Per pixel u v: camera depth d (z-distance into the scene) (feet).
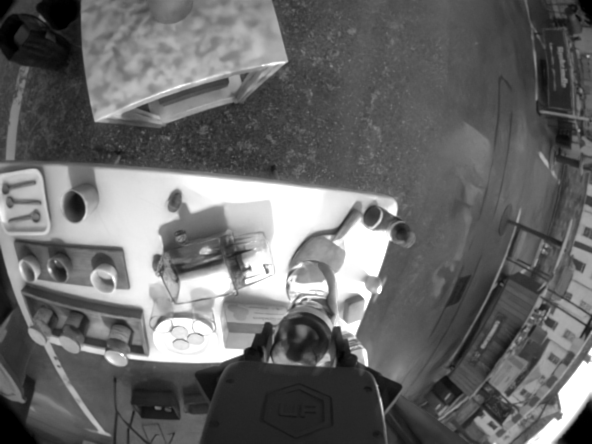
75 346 1.200
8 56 1.011
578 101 5.440
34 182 1.090
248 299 2.047
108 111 1.212
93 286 1.468
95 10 0.893
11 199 1.000
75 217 1.201
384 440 0.252
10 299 1.382
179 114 3.078
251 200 1.805
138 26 1.092
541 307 10.949
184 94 2.716
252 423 0.289
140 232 1.568
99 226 1.431
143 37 1.138
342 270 2.314
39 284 1.274
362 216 2.078
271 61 1.501
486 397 8.822
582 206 11.118
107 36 1.024
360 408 0.328
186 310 1.871
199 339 1.963
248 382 0.390
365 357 2.268
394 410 2.194
